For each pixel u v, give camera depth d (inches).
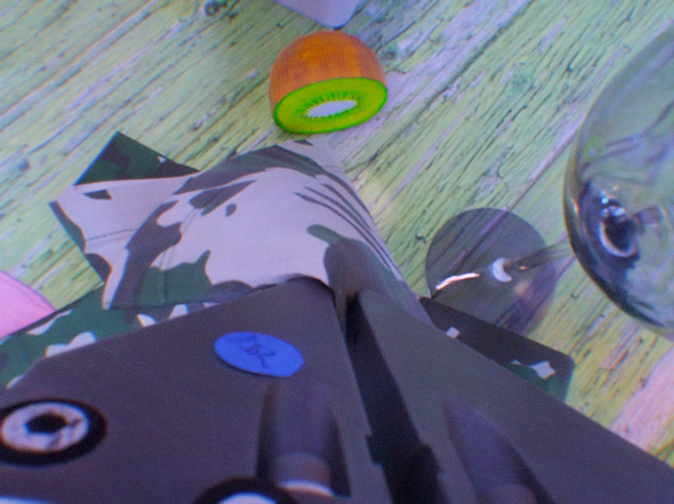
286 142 8.71
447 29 11.23
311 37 8.63
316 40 8.52
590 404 10.06
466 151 10.73
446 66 11.05
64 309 8.82
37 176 9.40
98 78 9.92
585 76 11.51
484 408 2.38
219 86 10.23
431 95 10.87
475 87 11.05
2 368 8.54
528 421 2.37
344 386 2.23
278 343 2.47
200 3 10.52
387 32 11.01
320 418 2.03
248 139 10.11
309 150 8.88
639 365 10.36
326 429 1.97
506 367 9.25
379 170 10.37
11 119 9.53
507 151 10.87
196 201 5.73
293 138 10.24
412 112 10.73
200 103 10.11
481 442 2.20
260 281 4.04
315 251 3.74
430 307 9.78
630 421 10.10
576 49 11.61
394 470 2.18
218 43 10.41
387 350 2.78
